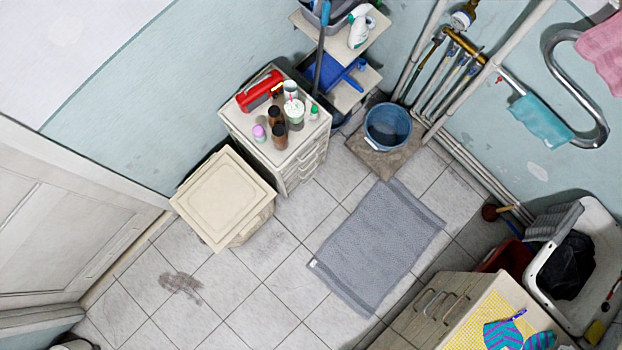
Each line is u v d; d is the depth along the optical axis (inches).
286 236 88.10
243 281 86.22
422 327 63.68
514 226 88.09
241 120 63.34
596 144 46.58
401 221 88.28
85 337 83.49
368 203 89.09
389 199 89.26
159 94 48.81
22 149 34.93
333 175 90.69
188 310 84.97
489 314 51.34
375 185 89.85
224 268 86.78
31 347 71.80
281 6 55.51
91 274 81.34
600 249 61.88
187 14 41.42
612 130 46.59
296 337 83.81
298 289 85.86
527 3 43.73
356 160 91.33
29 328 63.72
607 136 44.40
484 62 55.16
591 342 51.84
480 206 89.09
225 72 57.88
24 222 48.79
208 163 69.37
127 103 44.84
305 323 84.42
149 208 81.15
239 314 84.84
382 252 86.99
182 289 85.87
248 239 88.01
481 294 52.30
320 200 89.61
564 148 57.92
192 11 41.67
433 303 68.87
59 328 77.92
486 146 76.88
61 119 37.43
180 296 85.57
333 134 92.66
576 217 56.64
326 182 90.39
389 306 84.98
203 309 85.02
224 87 61.18
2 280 53.79
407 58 75.43
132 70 41.23
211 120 66.31
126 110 45.67
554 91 51.13
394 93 84.59
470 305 52.53
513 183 78.67
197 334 83.93
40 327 67.65
